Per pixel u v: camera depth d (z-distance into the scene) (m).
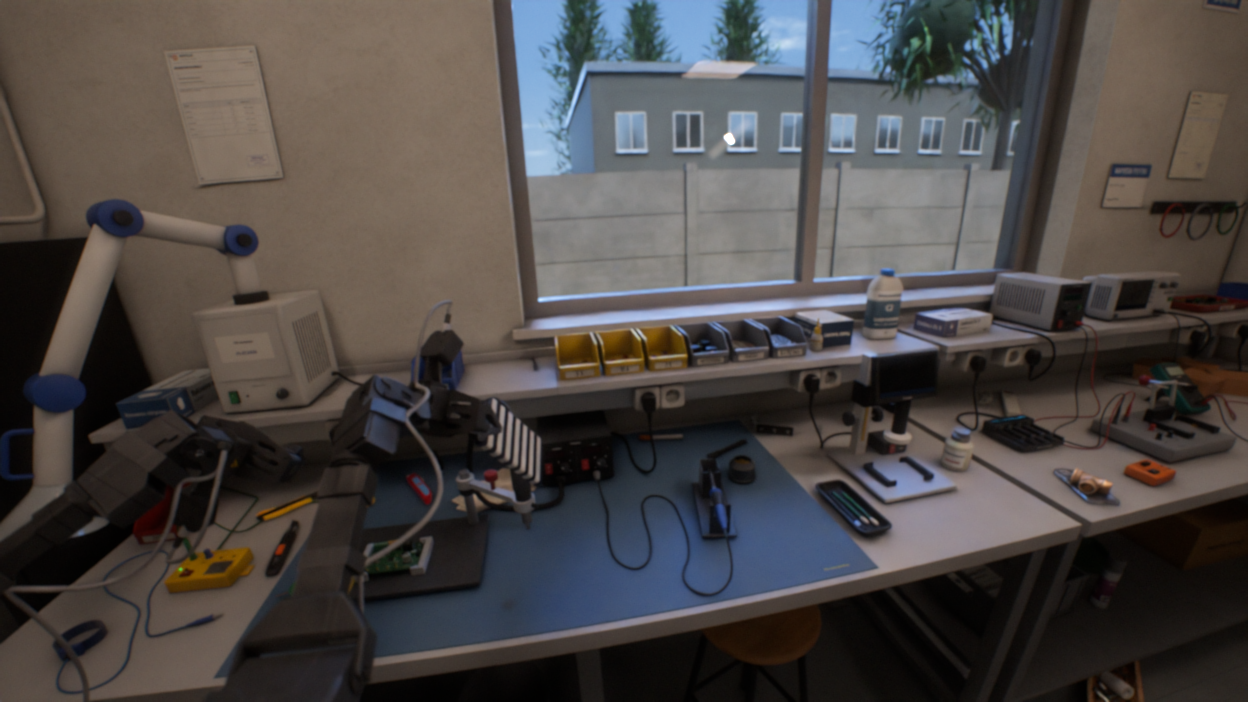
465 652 0.739
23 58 0.920
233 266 0.974
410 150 1.142
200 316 0.949
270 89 1.039
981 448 1.266
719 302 1.576
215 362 0.983
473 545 0.962
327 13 1.011
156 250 1.101
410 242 1.214
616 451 1.358
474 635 0.768
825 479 1.171
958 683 1.503
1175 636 1.366
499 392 1.103
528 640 0.759
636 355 1.266
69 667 0.698
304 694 0.294
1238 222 1.728
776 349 1.235
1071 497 1.029
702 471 1.097
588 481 1.214
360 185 1.146
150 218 0.821
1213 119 1.534
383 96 1.091
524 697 1.420
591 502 1.125
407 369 1.296
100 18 0.927
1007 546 0.909
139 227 0.800
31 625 0.777
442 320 1.297
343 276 1.210
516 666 1.386
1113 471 1.114
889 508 1.043
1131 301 1.457
